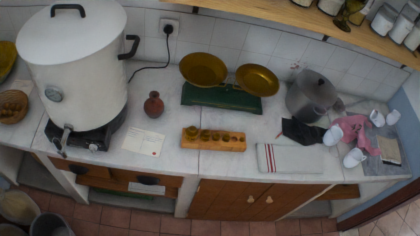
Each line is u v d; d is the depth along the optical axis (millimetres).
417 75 1141
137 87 1101
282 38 1089
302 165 1001
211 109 1104
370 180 1036
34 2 884
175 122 1029
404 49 890
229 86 1070
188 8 987
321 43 1096
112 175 1045
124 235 1458
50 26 577
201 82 997
